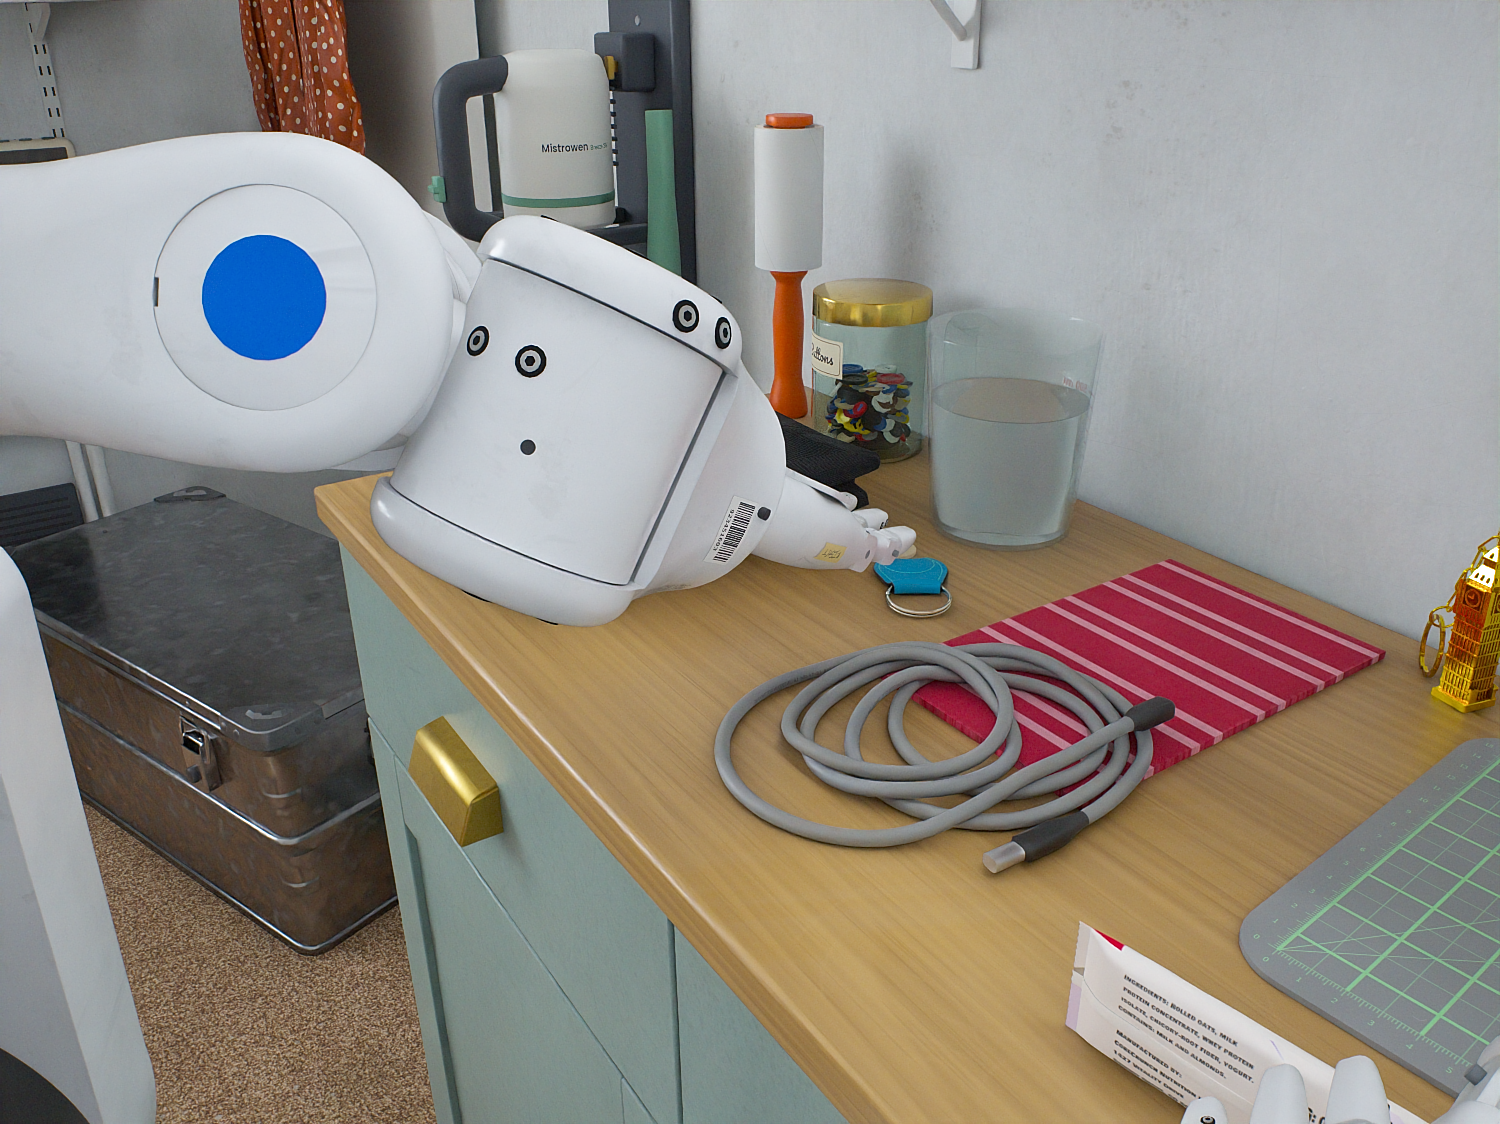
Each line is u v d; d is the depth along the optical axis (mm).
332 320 292
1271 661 604
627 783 521
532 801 621
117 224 290
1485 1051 209
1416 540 635
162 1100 1362
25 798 269
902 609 658
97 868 311
